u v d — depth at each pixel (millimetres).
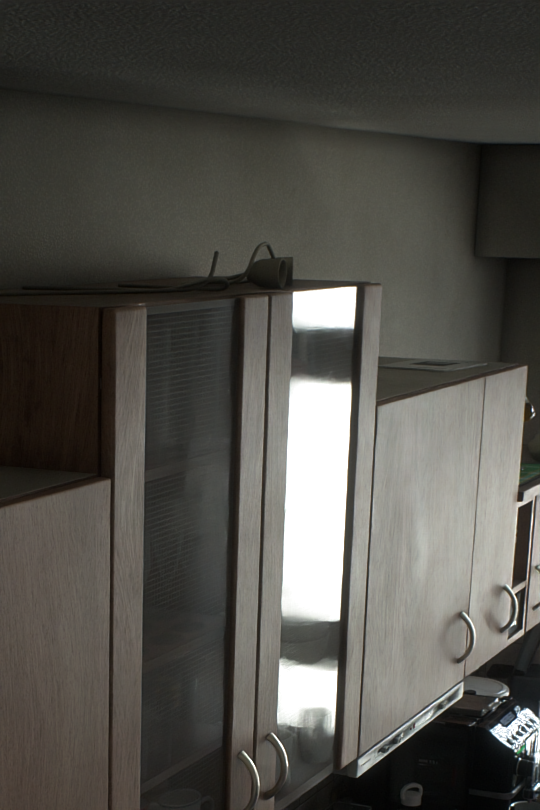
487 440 3414
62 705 2036
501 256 4238
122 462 2078
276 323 2420
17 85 2261
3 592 1880
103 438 2055
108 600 2099
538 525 3864
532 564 3868
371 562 2918
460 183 4097
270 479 2484
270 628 2567
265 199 3142
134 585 2154
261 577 2511
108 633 2112
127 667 2171
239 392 2353
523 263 4513
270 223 3177
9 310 2069
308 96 2428
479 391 3318
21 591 1914
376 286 2745
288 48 1693
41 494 1935
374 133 3565
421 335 4013
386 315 3788
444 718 3701
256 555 2480
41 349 2062
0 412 2112
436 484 3168
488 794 3672
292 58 1807
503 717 3733
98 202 2614
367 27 1488
